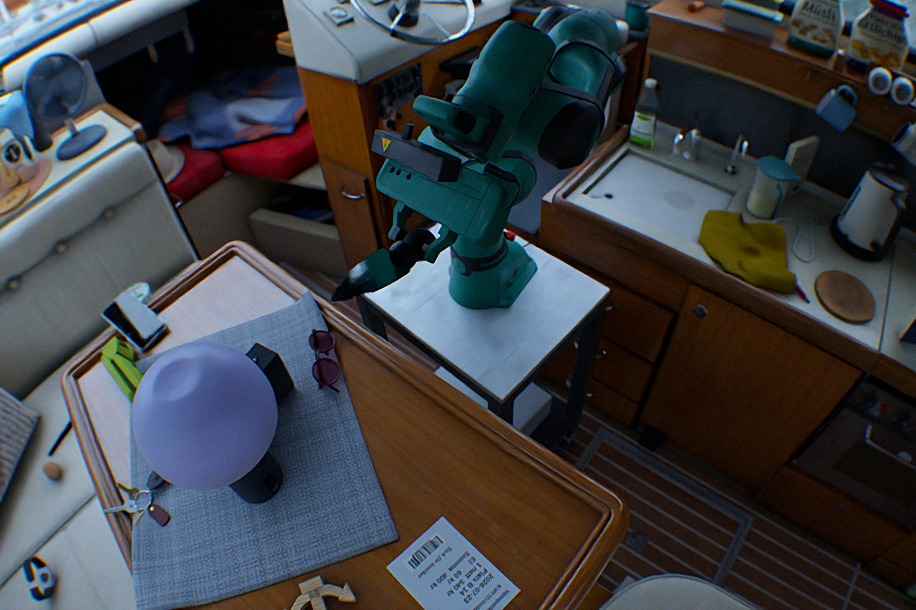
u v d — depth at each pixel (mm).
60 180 1109
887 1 992
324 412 812
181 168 1963
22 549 855
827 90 1172
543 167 1734
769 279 1113
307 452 765
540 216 1555
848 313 1048
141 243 1318
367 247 1972
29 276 1083
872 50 1078
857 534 1289
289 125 2072
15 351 1094
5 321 1049
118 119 1294
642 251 1247
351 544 667
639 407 1663
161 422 506
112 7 1400
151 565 622
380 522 688
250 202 2269
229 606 604
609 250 1364
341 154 1726
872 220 1111
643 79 1535
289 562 648
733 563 1423
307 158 2049
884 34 1038
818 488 1306
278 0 2423
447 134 621
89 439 765
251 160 2005
